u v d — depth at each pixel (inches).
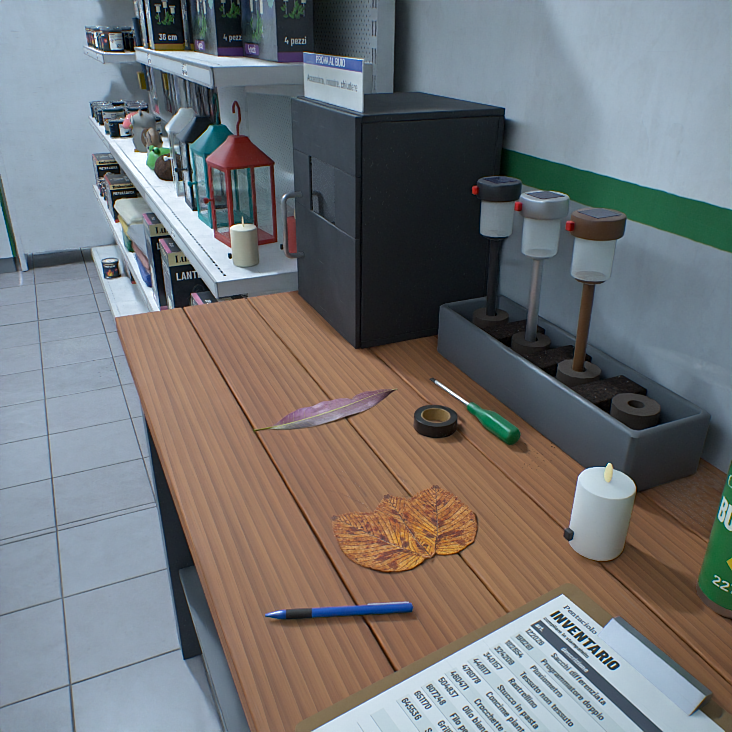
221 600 27.41
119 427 104.42
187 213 78.22
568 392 35.65
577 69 40.27
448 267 48.43
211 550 29.98
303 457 36.36
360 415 40.24
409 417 40.07
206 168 69.75
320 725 22.47
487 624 26.26
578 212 34.77
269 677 24.23
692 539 30.81
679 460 34.01
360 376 44.62
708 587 26.97
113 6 152.44
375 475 34.97
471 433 38.57
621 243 39.62
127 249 114.13
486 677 24.13
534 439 38.06
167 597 73.93
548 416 37.47
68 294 154.23
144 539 82.09
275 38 55.16
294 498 33.53
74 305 148.35
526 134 45.52
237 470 35.28
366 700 23.30
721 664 24.84
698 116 33.53
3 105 151.62
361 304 46.80
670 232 36.32
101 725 60.53
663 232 36.74
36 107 154.34
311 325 51.96
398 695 23.46
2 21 145.38
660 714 22.88
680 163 34.97
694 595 27.81
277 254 64.90
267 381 43.92
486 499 33.28
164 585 75.49
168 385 43.36
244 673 24.37
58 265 172.11
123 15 153.93
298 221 54.13
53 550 80.30
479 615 26.81
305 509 32.52
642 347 39.60
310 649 25.31
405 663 24.79
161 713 61.61
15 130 154.50
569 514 32.31
